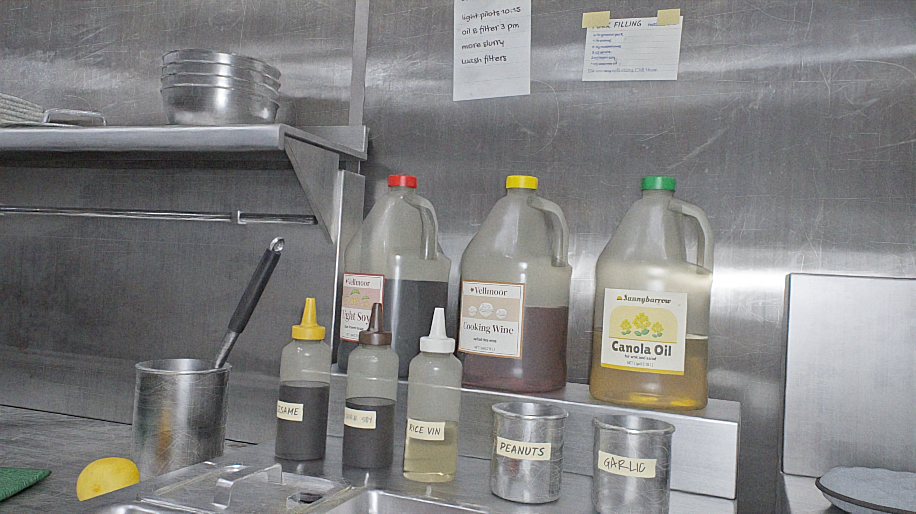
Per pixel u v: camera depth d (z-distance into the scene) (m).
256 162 1.445
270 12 1.449
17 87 1.686
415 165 1.320
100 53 1.603
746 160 1.121
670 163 1.161
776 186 1.104
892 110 1.055
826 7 1.092
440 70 1.311
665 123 1.166
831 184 1.078
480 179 1.274
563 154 1.223
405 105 1.333
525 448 0.789
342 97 1.382
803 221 1.089
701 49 1.152
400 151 1.333
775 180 1.105
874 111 1.063
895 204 1.048
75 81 1.625
